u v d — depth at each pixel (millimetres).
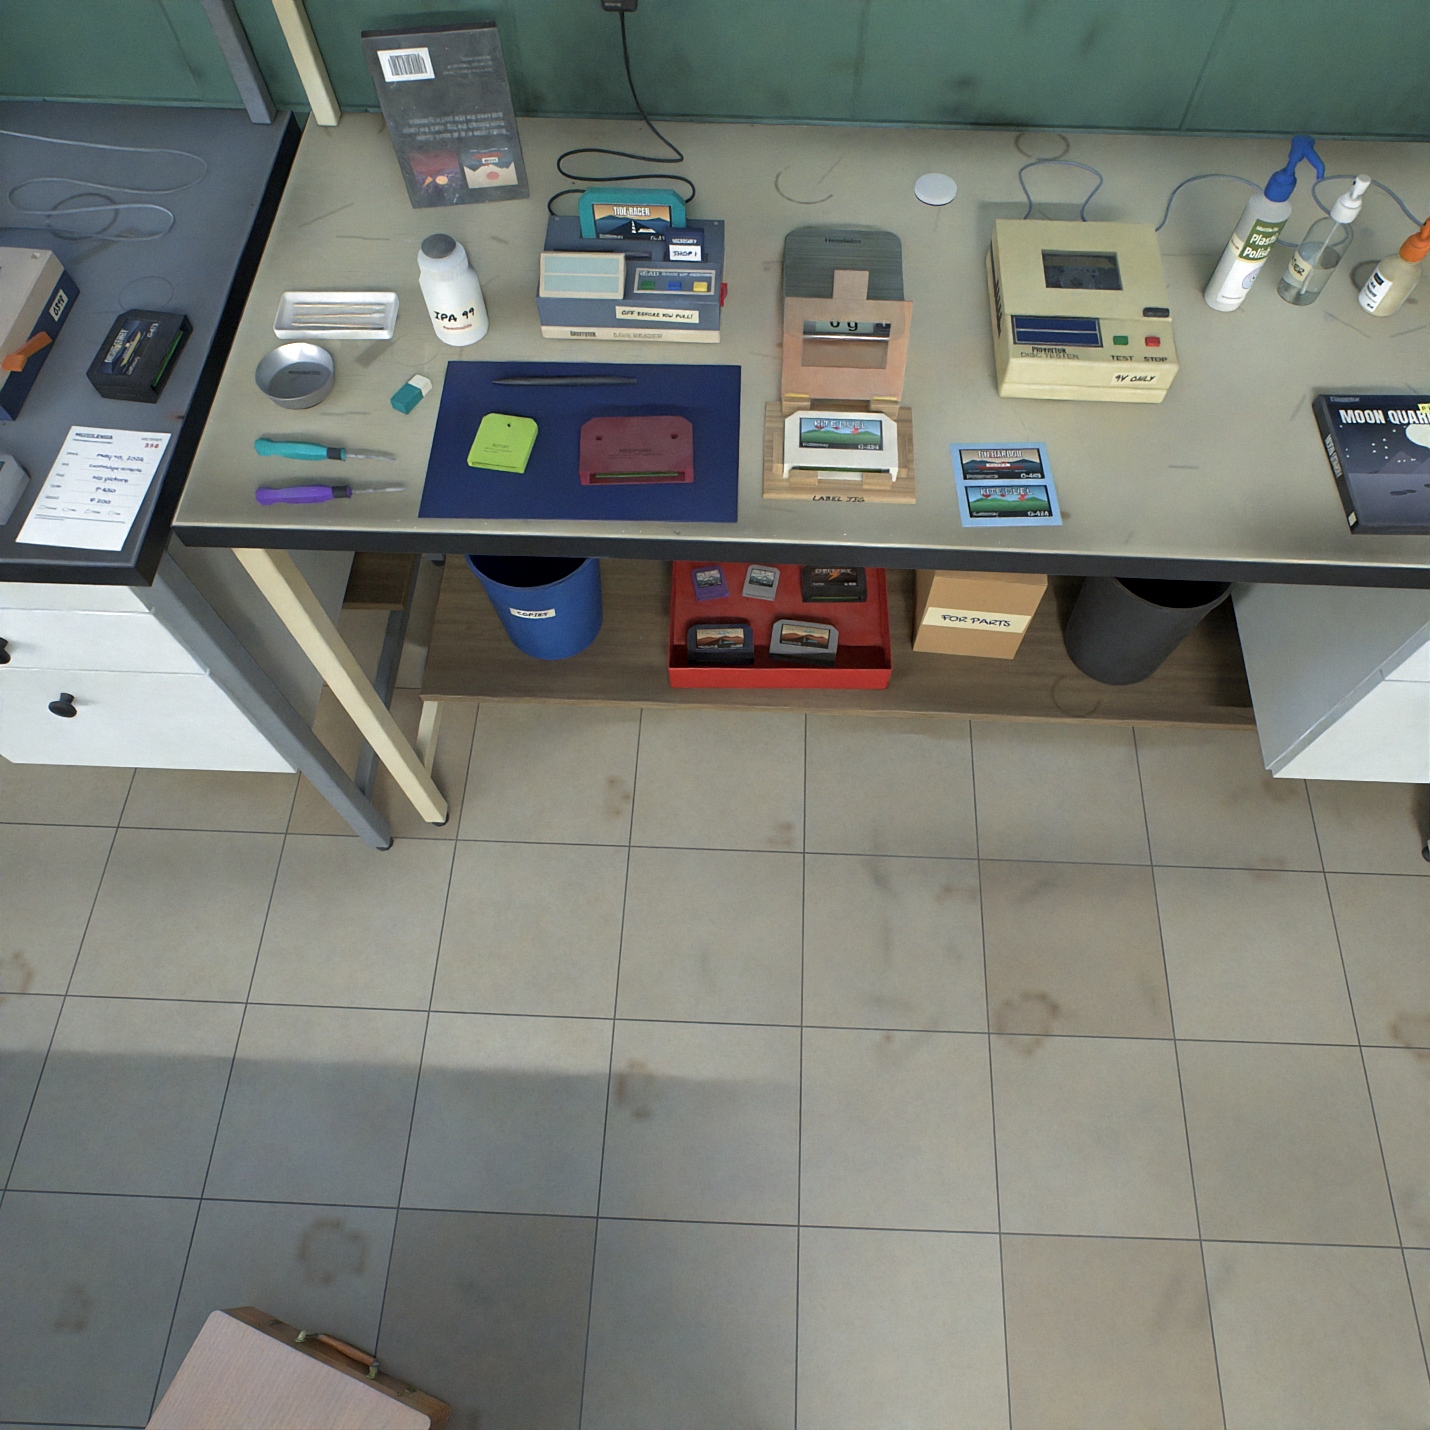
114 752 1342
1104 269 1021
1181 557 922
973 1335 1379
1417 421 971
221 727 1263
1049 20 1069
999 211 1113
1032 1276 1410
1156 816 1695
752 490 950
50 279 1008
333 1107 1498
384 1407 1255
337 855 1661
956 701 1599
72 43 1129
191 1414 1251
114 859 1656
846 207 1114
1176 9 1055
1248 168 1145
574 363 1013
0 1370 1357
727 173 1137
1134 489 954
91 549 920
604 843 1671
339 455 952
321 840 1672
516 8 1078
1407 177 1139
